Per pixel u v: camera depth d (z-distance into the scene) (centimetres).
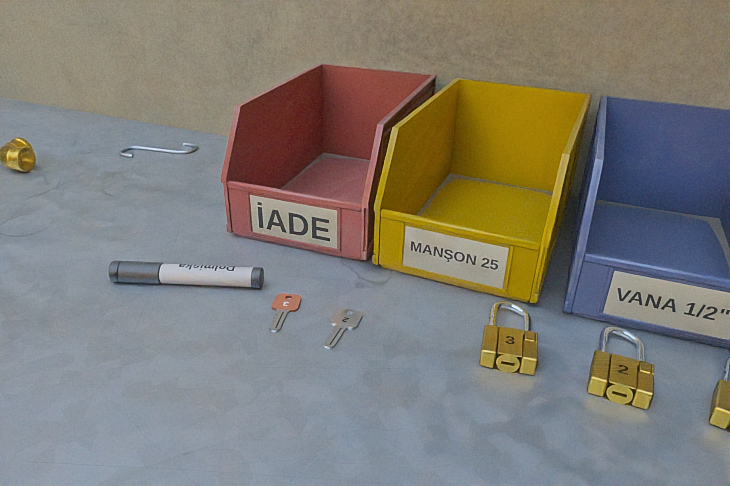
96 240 57.8
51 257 54.8
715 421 37.7
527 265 47.7
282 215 55.5
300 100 68.1
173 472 34.1
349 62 73.5
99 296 49.5
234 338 44.9
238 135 56.4
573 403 39.5
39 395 39.3
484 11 64.6
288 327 46.2
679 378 41.9
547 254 50.3
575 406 39.3
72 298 49.1
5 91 100.8
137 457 35.0
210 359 42.7
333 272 53.5
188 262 54.5
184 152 78.6
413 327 46.5
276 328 45.8
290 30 74.7
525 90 64.2
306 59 75.7
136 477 33.7
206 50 81.0
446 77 69.5
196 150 80.2
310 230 55.2
